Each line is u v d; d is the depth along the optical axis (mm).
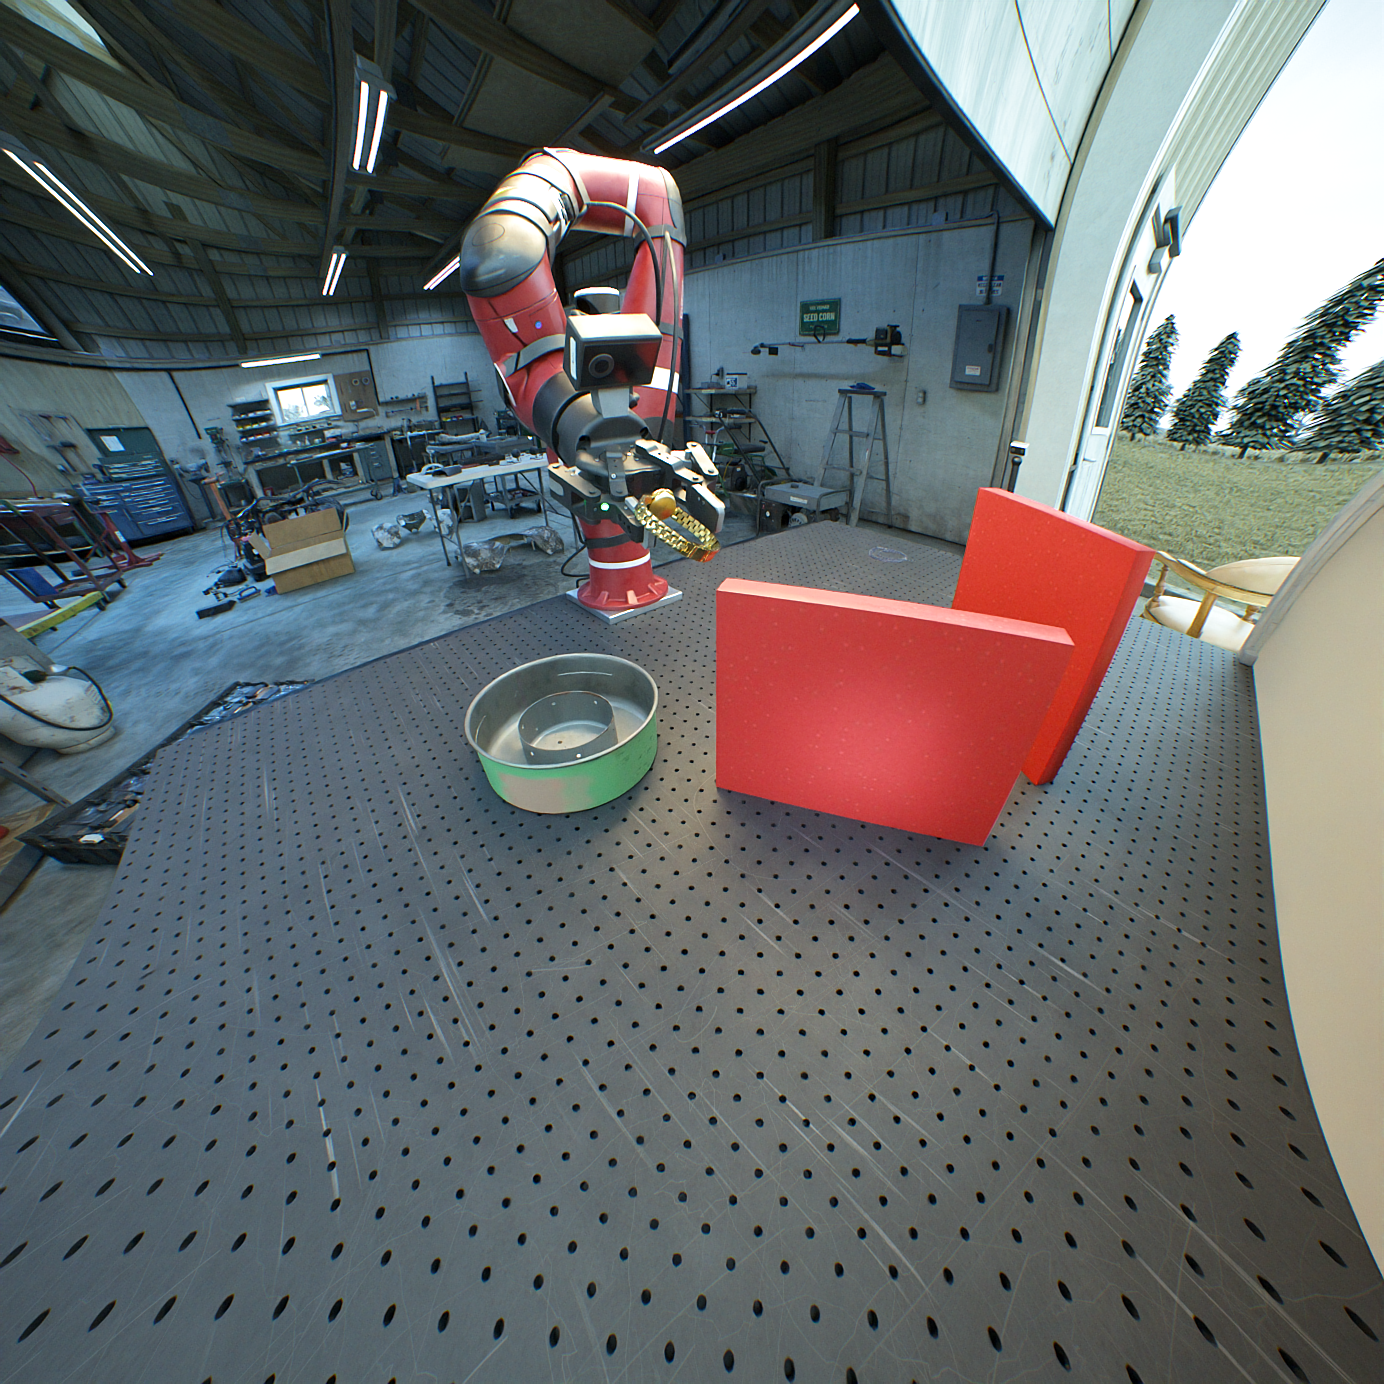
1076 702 515
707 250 4604
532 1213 262
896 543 1463
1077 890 457
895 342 3372
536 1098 327
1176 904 424
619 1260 243
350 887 484
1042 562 539
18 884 1200
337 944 426
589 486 337
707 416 5190
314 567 3486
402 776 636
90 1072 319
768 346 4219
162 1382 221
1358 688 469
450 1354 215
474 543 3545
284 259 5825
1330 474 12188
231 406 6087
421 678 851
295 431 6865
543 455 3490
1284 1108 287
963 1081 323
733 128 3728
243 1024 349
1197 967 367
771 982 408
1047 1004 364
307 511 4794
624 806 591
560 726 722
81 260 4872
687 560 1335
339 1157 280
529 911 471
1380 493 661
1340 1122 275
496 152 3569
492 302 369
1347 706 469
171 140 4908
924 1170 275
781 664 488
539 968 420
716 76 3220
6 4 4390
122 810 1306
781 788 579
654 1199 271
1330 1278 238
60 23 4503
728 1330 219
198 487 6222
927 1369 209
